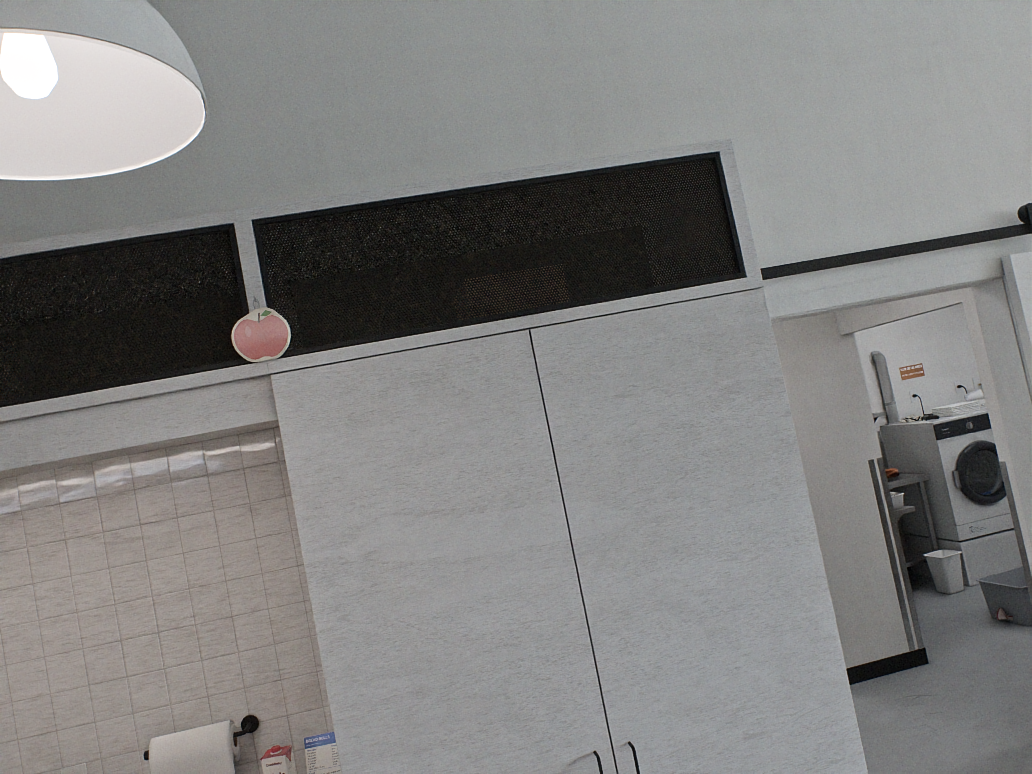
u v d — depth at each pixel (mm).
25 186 2379
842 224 2737
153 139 1128
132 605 2312
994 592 5264
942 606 5810
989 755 3579
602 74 2666
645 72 2688
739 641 1865
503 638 1791
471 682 1772
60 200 2389
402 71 2572
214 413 1771
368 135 2537
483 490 1816
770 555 1895
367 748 1729
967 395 6872
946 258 2780
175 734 2210
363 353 1807
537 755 1777
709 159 1974
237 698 2328
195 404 1767
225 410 1775
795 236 2708
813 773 1860
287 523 2393
